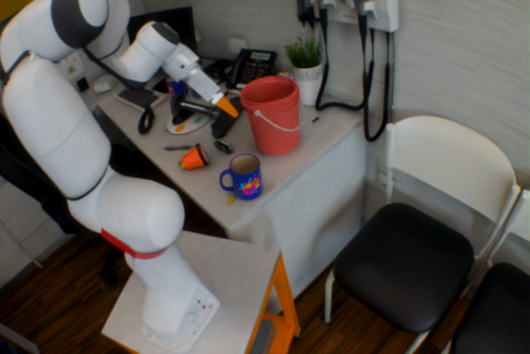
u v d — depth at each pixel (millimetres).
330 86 1221
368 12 819
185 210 1940
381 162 1245
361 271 947
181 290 632
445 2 665
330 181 1159
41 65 299
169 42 680
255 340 986
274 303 1289
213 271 786
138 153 2491
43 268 1727
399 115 1042
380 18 806
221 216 880
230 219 867
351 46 1024
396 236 1001
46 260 1778
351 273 958
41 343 1296
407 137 964
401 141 982
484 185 809
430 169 954
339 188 1235
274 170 981
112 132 2297
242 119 1218
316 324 1299
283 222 1055
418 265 902
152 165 2336
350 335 1229
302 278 1367
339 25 1004
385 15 782
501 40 596
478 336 680
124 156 1525
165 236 461
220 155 1078
